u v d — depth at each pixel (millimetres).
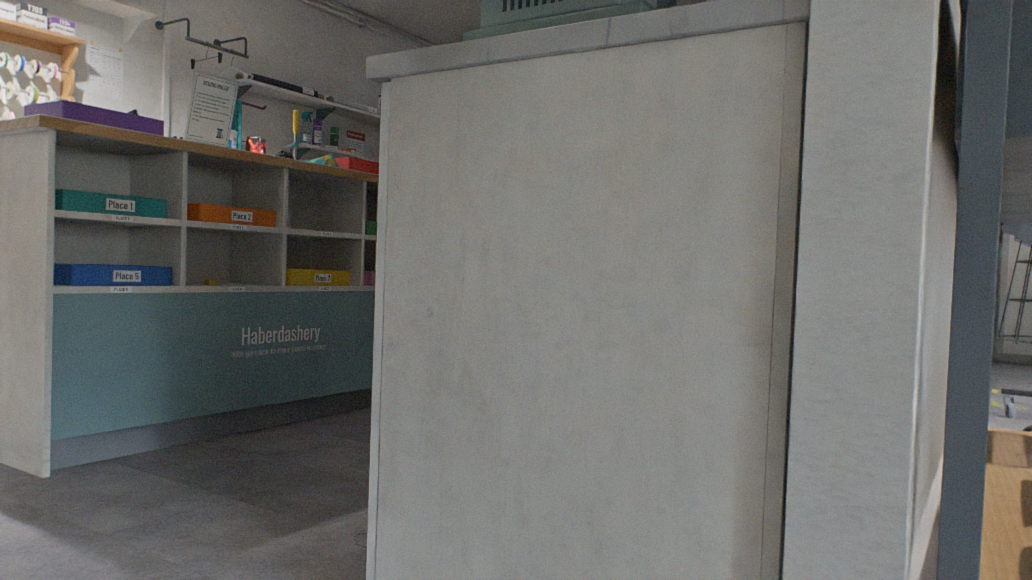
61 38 4010
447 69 989
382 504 1059
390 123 1046
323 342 2653
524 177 928
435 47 990
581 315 887
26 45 4005
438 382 1003
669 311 828
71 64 4126
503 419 947
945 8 809
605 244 870
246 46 4821
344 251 2841
